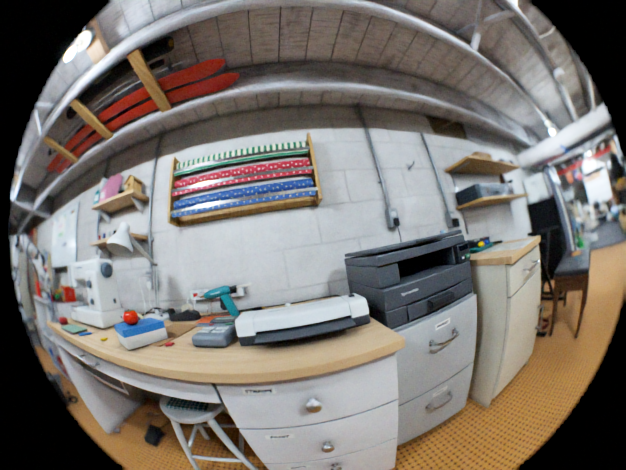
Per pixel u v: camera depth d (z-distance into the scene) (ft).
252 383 0.973
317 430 0.945
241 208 3.166
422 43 2.033
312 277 3.194
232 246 3.076
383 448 0.941
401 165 3.863
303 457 0.843
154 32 0.674
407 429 1.362
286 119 3.644
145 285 2.640
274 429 0.902
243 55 2.119
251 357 1.150
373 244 3.453
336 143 3.704
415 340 1.593
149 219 2.787
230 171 2.990
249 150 3.102
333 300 1.759
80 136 1.170
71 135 1.187
